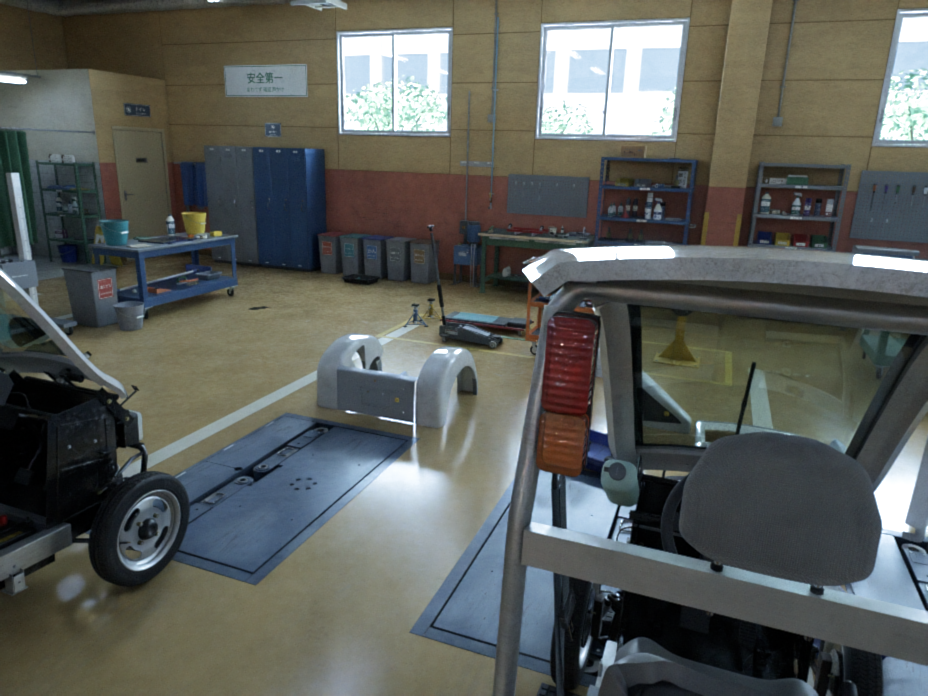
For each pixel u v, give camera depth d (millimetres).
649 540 2191
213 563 2923
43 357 2747
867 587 2899
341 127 9708
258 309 7531
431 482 3704
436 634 2535
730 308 923
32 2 10261
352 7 9136
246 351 5971
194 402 4749
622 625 2029
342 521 3287
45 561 2554
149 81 10296
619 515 3428
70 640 2448
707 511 898
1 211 8238
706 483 899
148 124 10381
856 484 834
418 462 3938
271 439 4184
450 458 4002
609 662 1952
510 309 7915
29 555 2438
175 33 10279
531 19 8325
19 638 2450
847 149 7445
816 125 7496
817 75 7374
